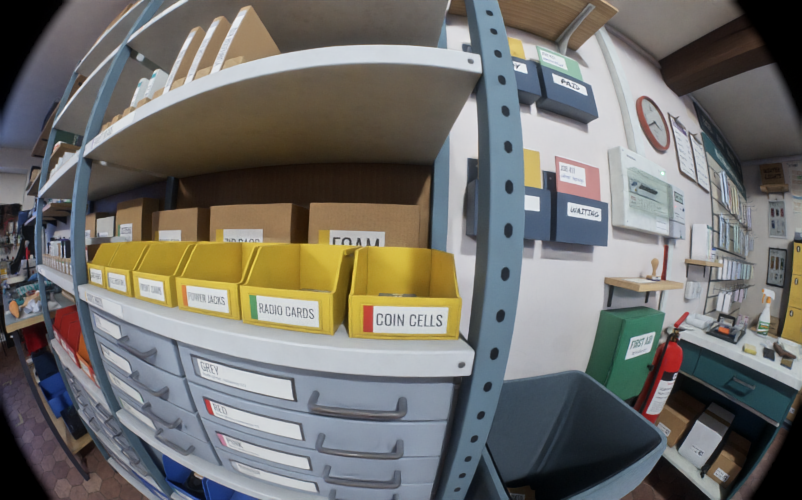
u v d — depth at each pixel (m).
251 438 0.240
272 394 0.231
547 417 0.568
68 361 0.217
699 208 0.595
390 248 0.399
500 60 0.183
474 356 0.215
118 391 0.236
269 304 0.231
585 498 0.173
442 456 0.256
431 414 0.239
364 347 0.214
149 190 0.515
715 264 0.489
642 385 0.527
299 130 0.339
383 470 0.248
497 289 0.204
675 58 0.366
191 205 0.528
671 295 0.626
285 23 0.320
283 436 0.238
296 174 0.532
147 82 0.225
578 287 0.604
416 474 0.250
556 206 0.515
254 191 0.532
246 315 0.234
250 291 0.232
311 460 0.245
